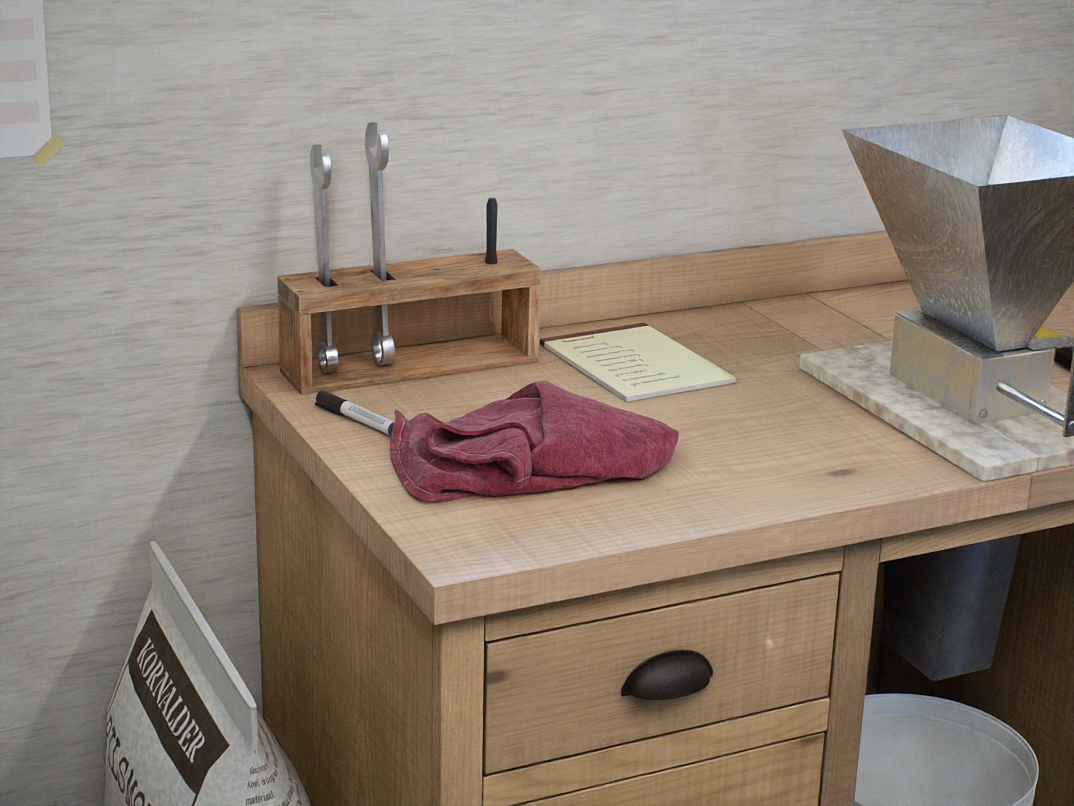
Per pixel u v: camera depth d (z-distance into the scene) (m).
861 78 2.502
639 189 2.421
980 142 2.215
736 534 1.876
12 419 2.181
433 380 2.234
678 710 1.950
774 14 2.414
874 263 2.591
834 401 2.199
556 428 1.962
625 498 1.939
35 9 2.032
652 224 2.447
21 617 2.271
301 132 2.207
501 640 1.829
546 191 2.366
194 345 2.243
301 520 2.170
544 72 2.309
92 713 2.355
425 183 2.295
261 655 2.419
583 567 1.812
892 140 2.166
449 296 2.217
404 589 1.827
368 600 1.983
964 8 2.532
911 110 2.553
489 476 1.937
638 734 1.938
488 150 2.314
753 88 2.439
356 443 2.055
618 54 2.342
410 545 1.828
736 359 2.321
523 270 2.245
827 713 2.038
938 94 2.563
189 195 2.177
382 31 2.205
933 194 2.023
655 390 2.200
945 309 2.146
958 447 2.034
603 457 1.958
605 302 2.434
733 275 2.501
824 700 2.030
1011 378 2.094
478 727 1.851
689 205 2.460
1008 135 2.216
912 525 1.968
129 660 2.256
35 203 2.106
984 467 1.990
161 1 2.087
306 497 2.139
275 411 2.152
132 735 2.166
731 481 1.984
